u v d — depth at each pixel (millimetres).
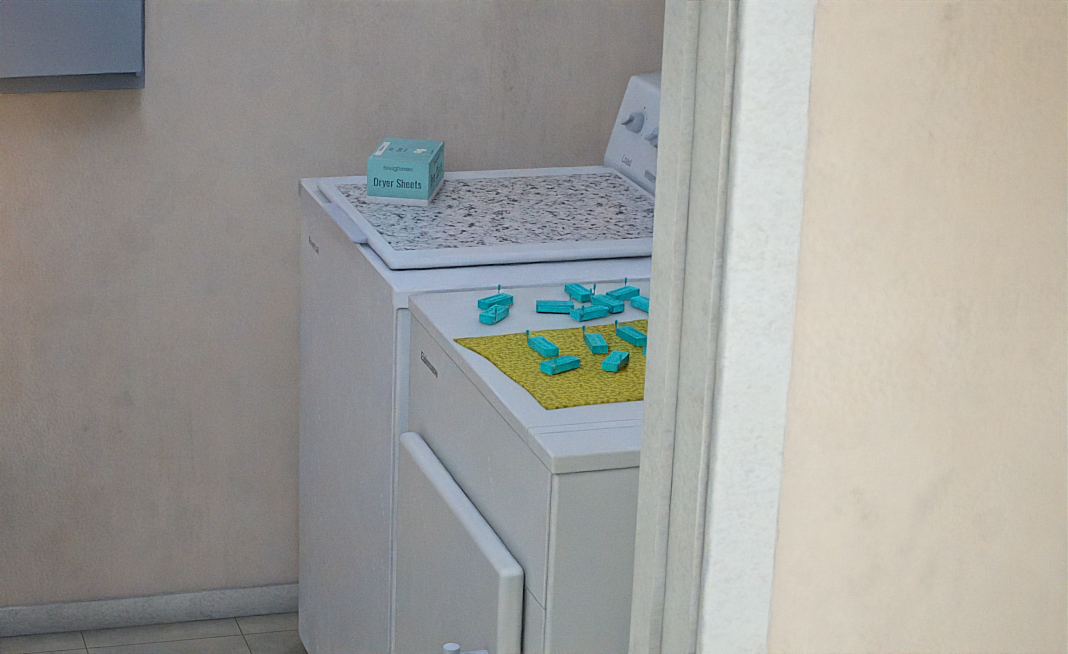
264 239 4282
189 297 4270
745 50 1597
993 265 1727
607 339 3287
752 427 1690
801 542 1748
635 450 2881
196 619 4458
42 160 4103
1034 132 1704
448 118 4323
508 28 4306
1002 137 1696
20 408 4230
